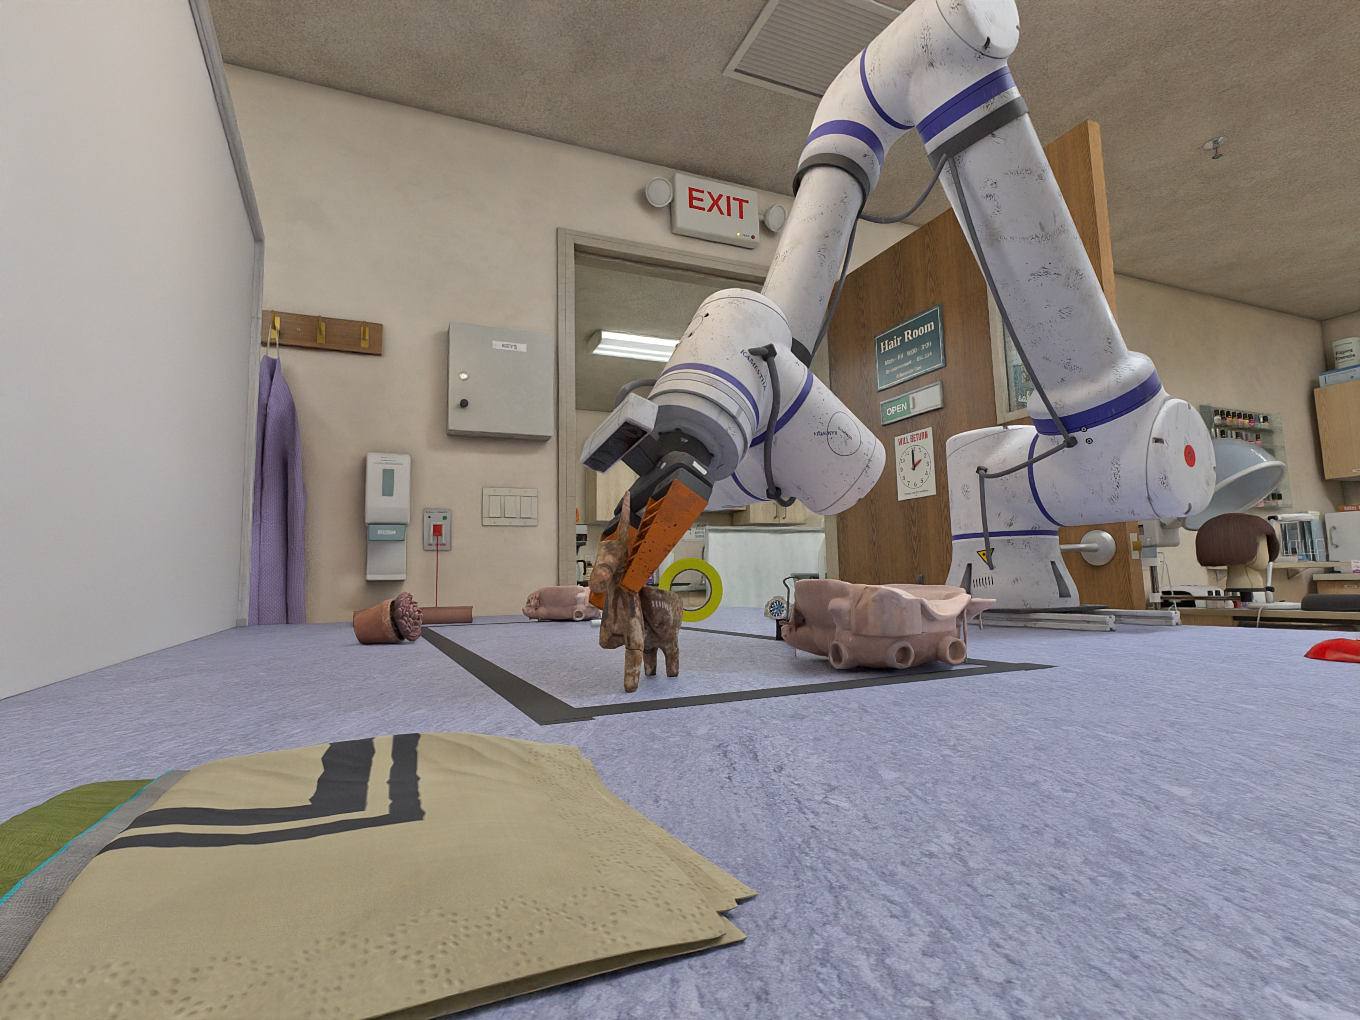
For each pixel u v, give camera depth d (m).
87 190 0.637
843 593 0.550
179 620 1.029
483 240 2.101
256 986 0.118
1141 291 3.376
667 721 0.371
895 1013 0.118
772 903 0.159
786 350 0.629
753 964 0.134
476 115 2.102
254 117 1.885
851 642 0.543
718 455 0.569
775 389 0.590
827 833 0.202
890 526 2.233
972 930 0.144
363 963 0.124
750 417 0.576
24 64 0.513
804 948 0.139
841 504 0.667
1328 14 1.793
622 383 4.938
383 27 1.765
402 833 0.164
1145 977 0.126
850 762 0.279
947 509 2.017
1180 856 0.180
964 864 0.178
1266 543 2.401
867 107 0.893
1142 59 1.936
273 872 0.146
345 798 0.190
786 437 0.629
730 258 2.448
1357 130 2.272
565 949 0.131
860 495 0.661
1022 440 1.032
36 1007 0.107
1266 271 3.330
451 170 2.085
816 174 0.890
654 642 0.532
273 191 1.884
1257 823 0.202
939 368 2.055
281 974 0.121
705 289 3.387
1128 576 1.537
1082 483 0.935
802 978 0.128
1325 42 1.889
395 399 1.949
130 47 0.742
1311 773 0.250
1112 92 2.066
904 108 0.874
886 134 0.916
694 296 3.467
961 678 0.503
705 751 0.303
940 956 0.135
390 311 1.970
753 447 0.648
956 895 0.161
